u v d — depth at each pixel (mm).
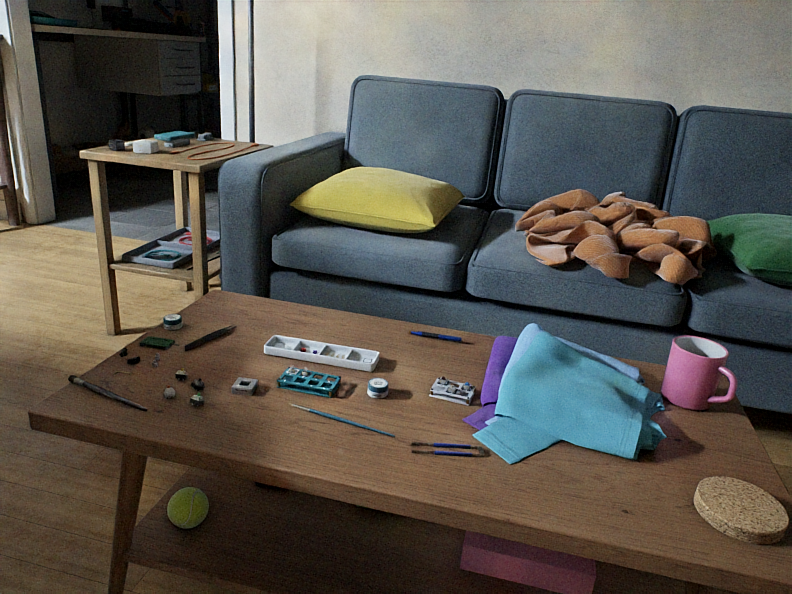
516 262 1587
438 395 944
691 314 1504
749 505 731
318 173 2011
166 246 2057
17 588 1056
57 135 3976
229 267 1754
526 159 2045
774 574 655
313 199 1714
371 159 2156
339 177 1804
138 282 2387
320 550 1006
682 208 1975
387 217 1664
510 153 2066
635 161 1977
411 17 2260
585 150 2000
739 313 1456
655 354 1569
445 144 2097
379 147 2141
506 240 1734
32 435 1451
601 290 1515
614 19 2109
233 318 1151
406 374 1002
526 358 960
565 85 2216
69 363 1774
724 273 1608
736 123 1890
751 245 1525
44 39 3688
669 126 1961
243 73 2481
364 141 2152
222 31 2429
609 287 1511
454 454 806
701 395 950
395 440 829
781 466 1569
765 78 2064
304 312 1202
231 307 1197
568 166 2019
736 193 1923
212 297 1236
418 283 1623
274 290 1768
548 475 784
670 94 2147
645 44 2112
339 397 920
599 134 1979
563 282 1532
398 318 1705
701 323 1487
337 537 1035
